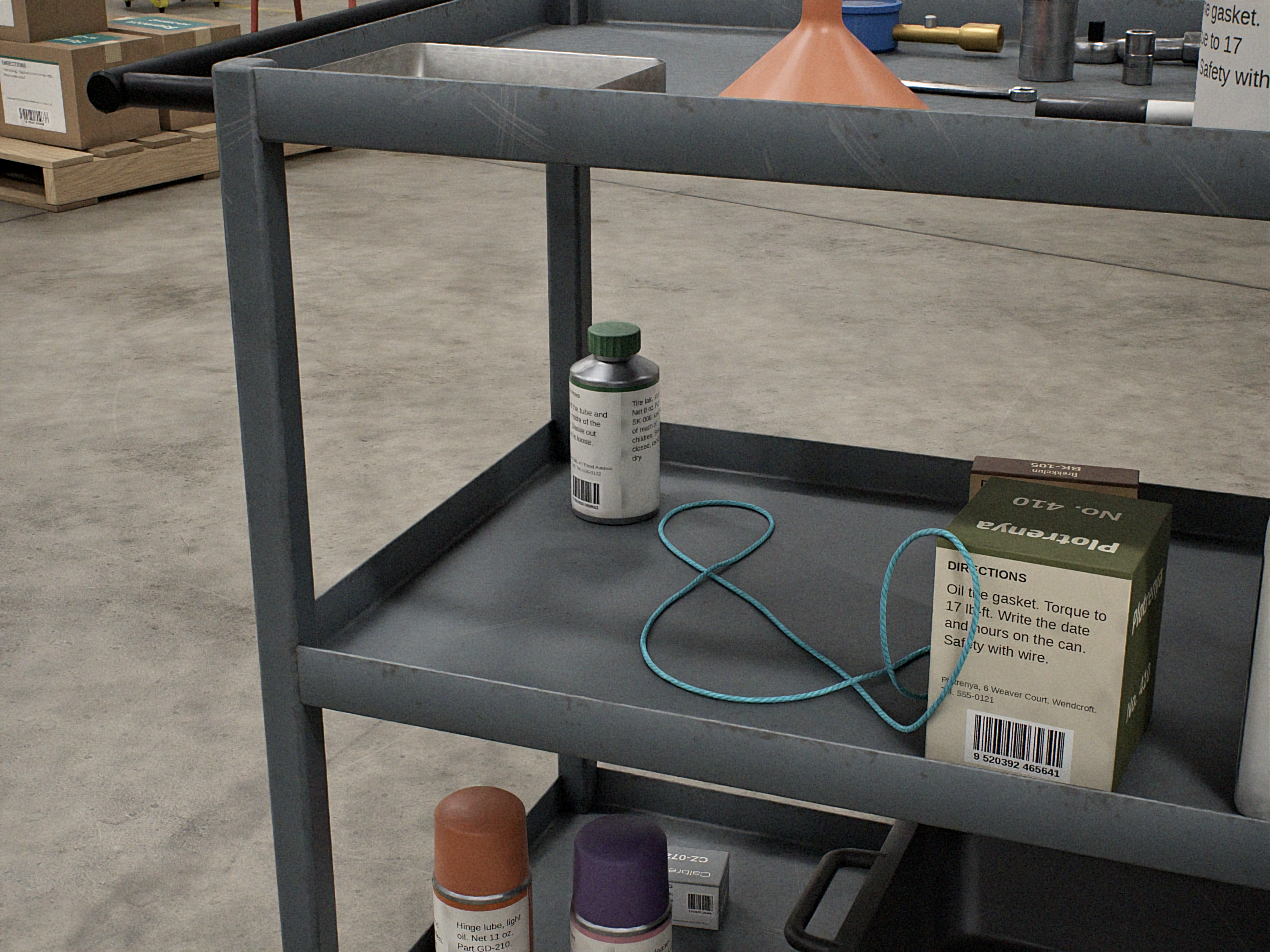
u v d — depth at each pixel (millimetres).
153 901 1892
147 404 3298
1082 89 1157
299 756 1180
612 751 1095
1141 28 1295
